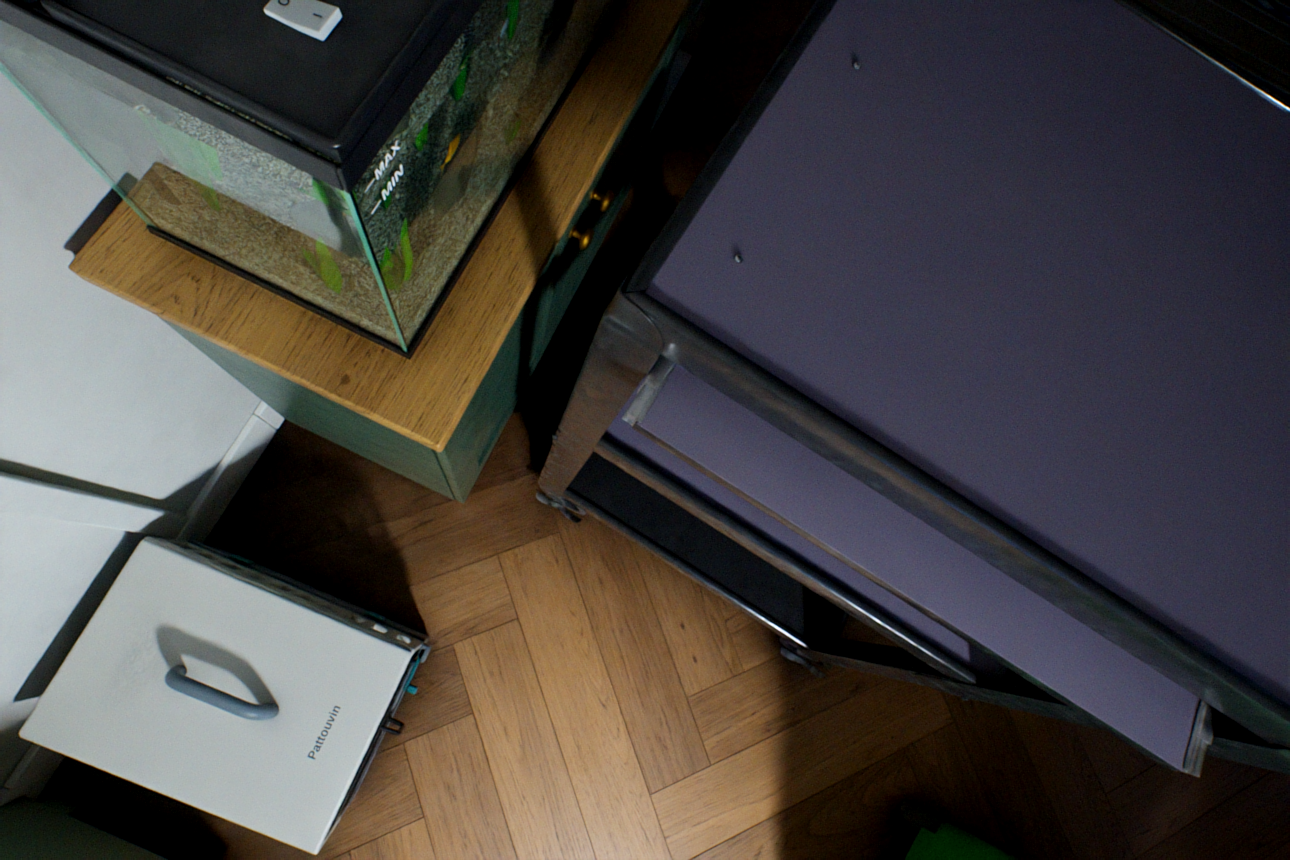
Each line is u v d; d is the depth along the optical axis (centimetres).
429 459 94.7
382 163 44.9
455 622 137.4
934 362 50.3
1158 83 62.6
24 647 96.5
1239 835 155.6
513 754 133.0
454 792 129.5
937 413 49.2
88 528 97.7
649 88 113.0
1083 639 56.4
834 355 49.0
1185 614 48.5
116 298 81.6
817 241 51.3
